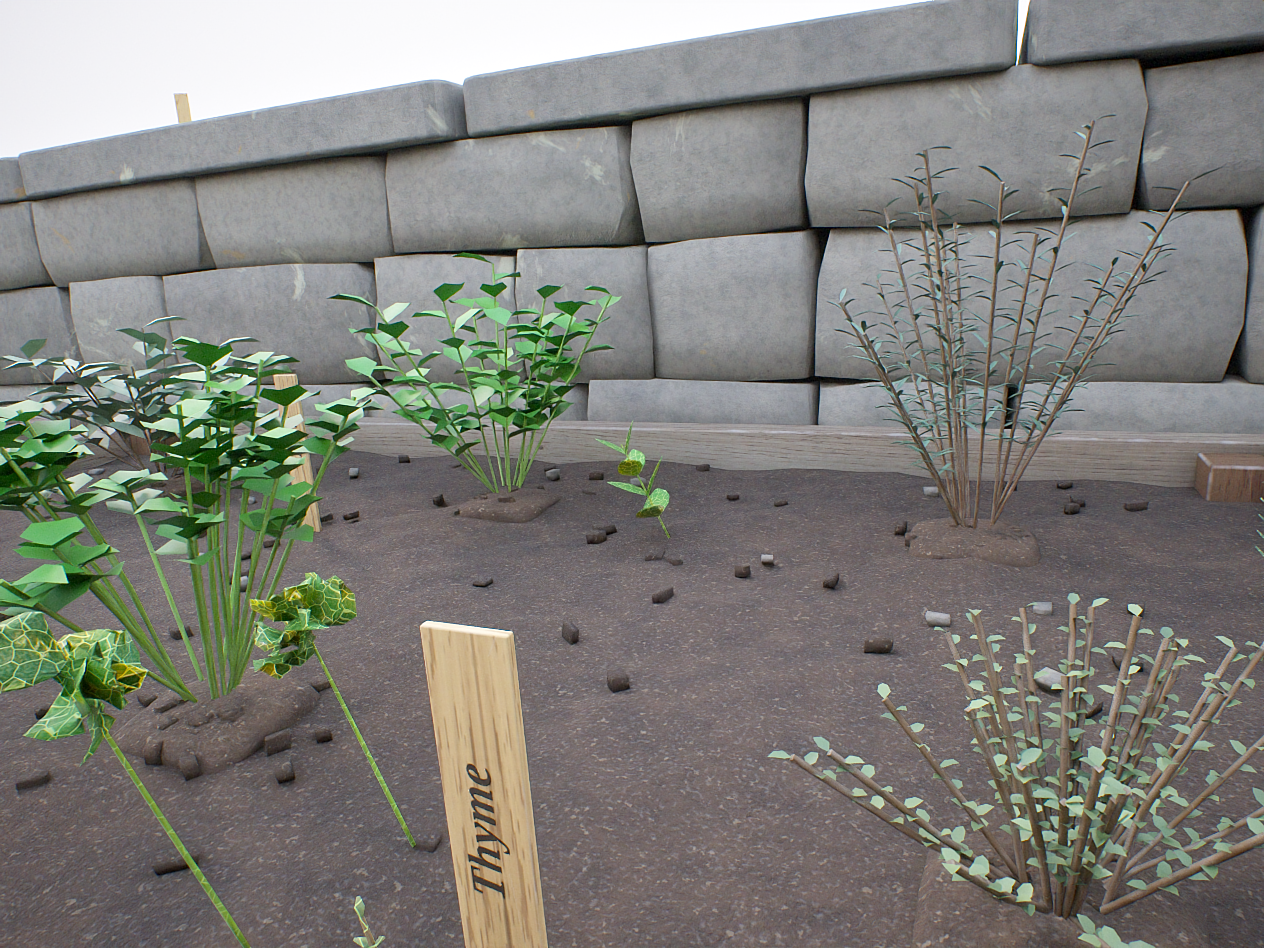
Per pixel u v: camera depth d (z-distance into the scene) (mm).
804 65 738
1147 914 245
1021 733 271
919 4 692
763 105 776
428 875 293
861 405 812
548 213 878
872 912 268
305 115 936
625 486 619
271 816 336
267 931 268
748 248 814
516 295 919
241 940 246
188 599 568
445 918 275
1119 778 262
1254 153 649
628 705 398
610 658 453
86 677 202
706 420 870
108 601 341
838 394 819
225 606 392
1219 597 476
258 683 421
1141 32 643
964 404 580
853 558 576
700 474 800
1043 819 264
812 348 835
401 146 924
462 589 552
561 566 591
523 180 880
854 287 790
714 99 777
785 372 835
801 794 328
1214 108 652
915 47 701
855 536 612
